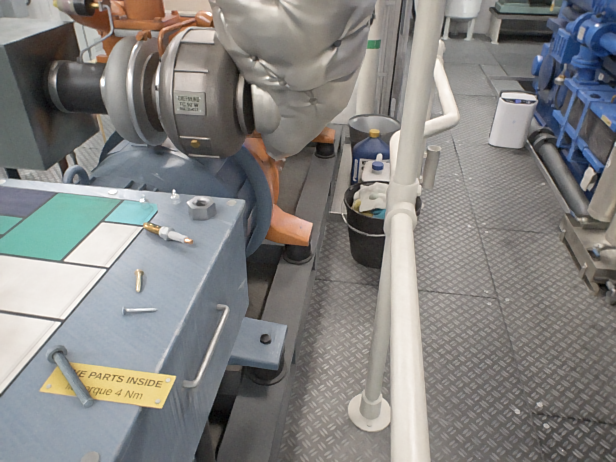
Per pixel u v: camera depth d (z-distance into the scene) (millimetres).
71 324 429
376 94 3024
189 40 1018
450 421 1321
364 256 1862
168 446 436
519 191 2431
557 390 1414
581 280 1843
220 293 557
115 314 440
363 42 996
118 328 426
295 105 1037
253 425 1135
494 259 1947
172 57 1012
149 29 1128
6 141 1142
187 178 1207
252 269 1815
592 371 1475
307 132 1112
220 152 1113
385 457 1231
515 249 2008
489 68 4380
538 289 1795
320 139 2312
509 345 1558
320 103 1038
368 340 1567
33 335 416
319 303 1712
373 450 1247
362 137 2443
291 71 958
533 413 1350
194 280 482
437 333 1598
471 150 2848
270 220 1520
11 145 1146
